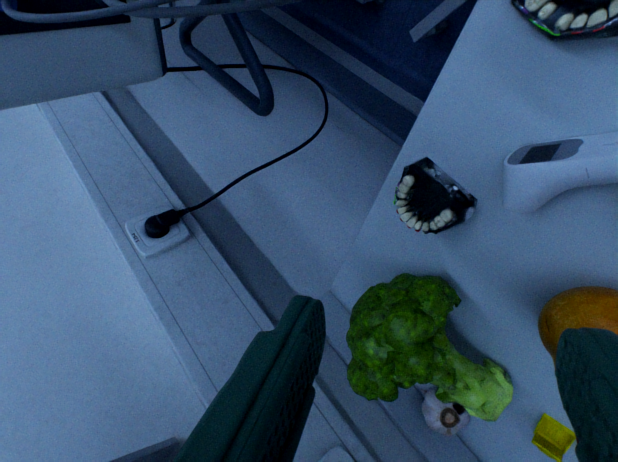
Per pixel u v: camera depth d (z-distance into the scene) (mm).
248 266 610
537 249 279
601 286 253
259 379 88
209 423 78
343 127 965
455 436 468
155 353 488
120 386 454
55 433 410
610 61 200
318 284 611
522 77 238
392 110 1032
